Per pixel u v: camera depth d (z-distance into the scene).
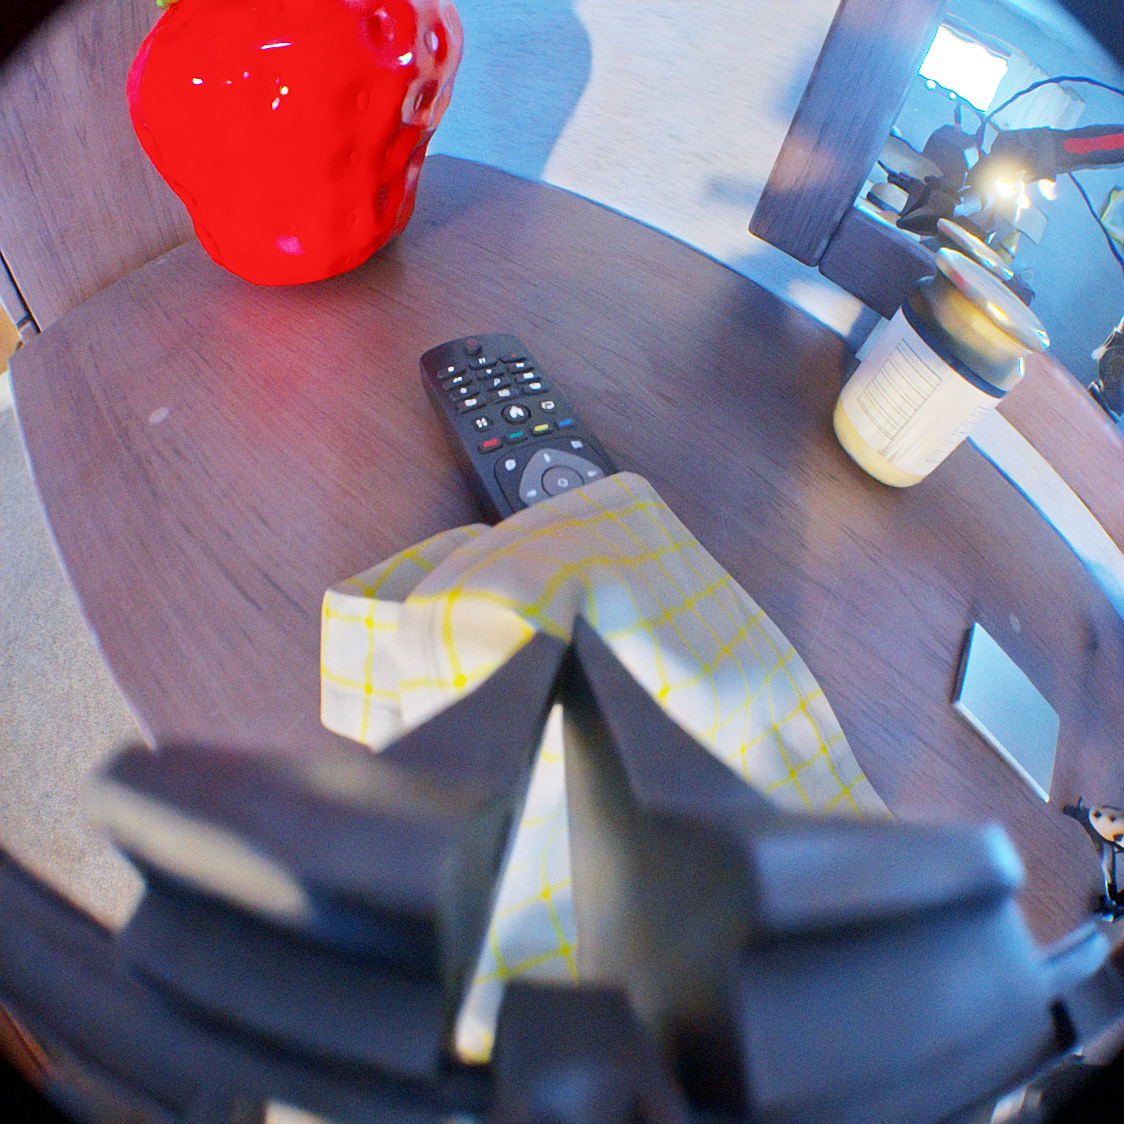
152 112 0.107
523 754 0.055
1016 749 0.164
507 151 0.387
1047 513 0.284
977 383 0.163
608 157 0.341
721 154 0.287
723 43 0.215
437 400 0.186
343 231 0.211
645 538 0.159
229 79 0.104
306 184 0.171
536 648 0.081
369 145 0.170
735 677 0.139
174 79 0.097
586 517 0.151
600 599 0.104
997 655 0.190
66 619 0.795
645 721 0.063
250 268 0.213
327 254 0.217
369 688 0.129
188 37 0.084
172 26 0.082
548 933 0.112
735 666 0.141
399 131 0.173
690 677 0.122
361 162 0.179
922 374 0.180
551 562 0.103
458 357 0.198
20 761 0.609
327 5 0.098
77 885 0.538
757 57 0.211
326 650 0.135
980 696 0.176
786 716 0.161
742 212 0.314
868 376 0.212
